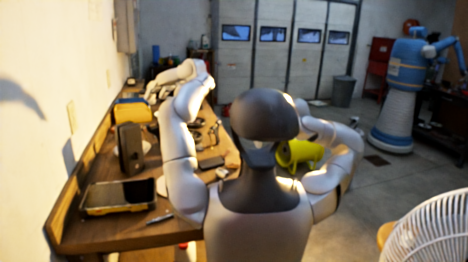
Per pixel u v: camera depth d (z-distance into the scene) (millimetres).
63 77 723
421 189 2222
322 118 4130
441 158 2824
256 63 4563
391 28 5236
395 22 5215
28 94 509
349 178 507
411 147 2892
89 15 1012
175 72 660
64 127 714
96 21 1139
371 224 1806
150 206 671
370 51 5204
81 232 592
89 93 999
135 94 2728
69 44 779
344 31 4853
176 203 414
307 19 4552
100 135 1057
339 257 1523
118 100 1484
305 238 428
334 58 5004
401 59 2674
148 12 3817
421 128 3206
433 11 5396
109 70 1417
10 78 437
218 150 1060
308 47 4753
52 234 527
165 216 661
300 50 4726
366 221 1839
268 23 4371
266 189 410
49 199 570
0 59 400
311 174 496
